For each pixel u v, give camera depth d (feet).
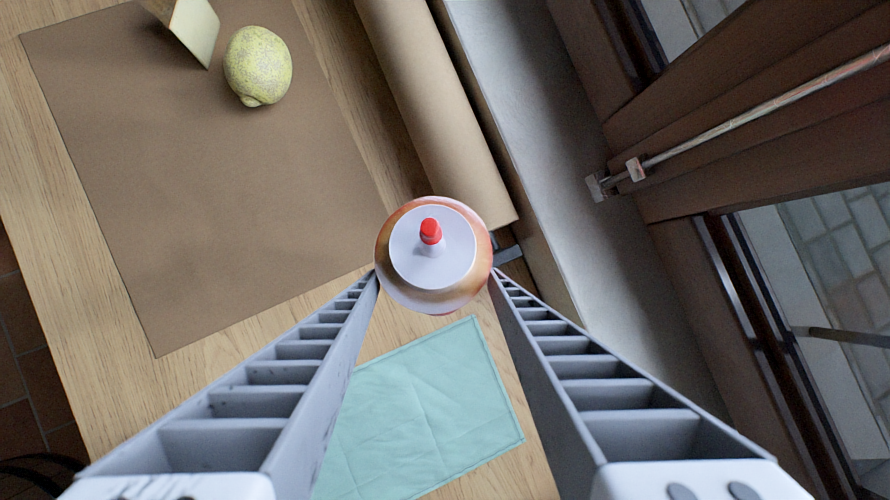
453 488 1.392
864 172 0.584
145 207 1.359
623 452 0.230
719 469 0.183
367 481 1.356
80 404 1.277
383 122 1.493
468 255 0.465
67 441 3.702
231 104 1.429
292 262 1.400
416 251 0.467
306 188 1.432
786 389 0.941
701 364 1.239
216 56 1.440
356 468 1.354
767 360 0.942
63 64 1.373
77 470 3.567
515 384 1.455
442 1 1.261
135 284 1.331
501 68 1.257
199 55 1.365
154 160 1.378
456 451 1.402
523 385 0.339
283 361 0.286
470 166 1.183
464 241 0.470
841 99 0.548
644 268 1.248
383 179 1.471
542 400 0.280
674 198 0.979
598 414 0.225
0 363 3.700
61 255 1.313
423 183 1.488
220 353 1.343
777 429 0.957
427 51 1.206
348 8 1.521
